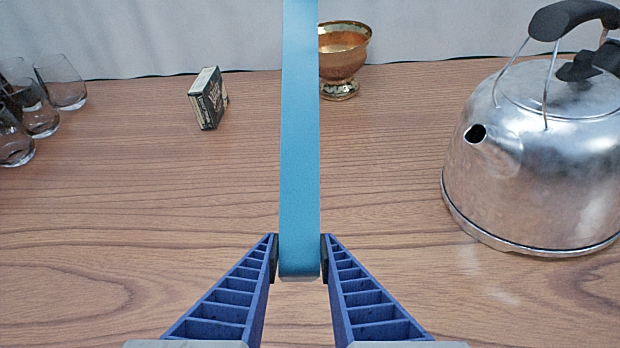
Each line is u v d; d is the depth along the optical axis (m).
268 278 0.158
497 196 0.503
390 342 0.090
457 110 0.790
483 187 0.514
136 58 1.042
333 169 0.706
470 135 0.446
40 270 0.617
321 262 0.177
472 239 0.563
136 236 0.646
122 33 0.998
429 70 0.915
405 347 0.088
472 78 0.869
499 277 0.515
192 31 0.970
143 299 0.556
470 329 0.470
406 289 0.519
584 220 0.476
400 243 0.573
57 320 0.547
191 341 0.089
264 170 0.727
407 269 0.540
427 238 0.574
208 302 0.115
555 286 0.496
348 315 0.112
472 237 0.565
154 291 0.564
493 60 0.914
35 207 0.729
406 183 0.659
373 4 0.878
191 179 0.734
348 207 0.636
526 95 0.479
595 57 0.542
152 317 0.534
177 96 0.969
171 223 0.657
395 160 0.704
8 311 0.568
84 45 1.033
